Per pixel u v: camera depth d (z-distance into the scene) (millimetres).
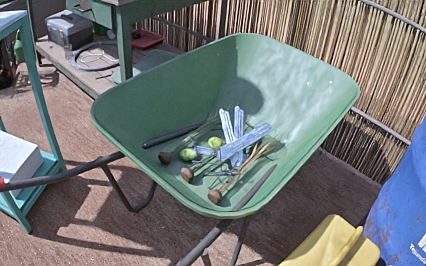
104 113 915
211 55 1227
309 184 1471
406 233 795
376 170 1562
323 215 1337
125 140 964
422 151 757
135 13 1163
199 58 1185
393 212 878
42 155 1288
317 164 1572
